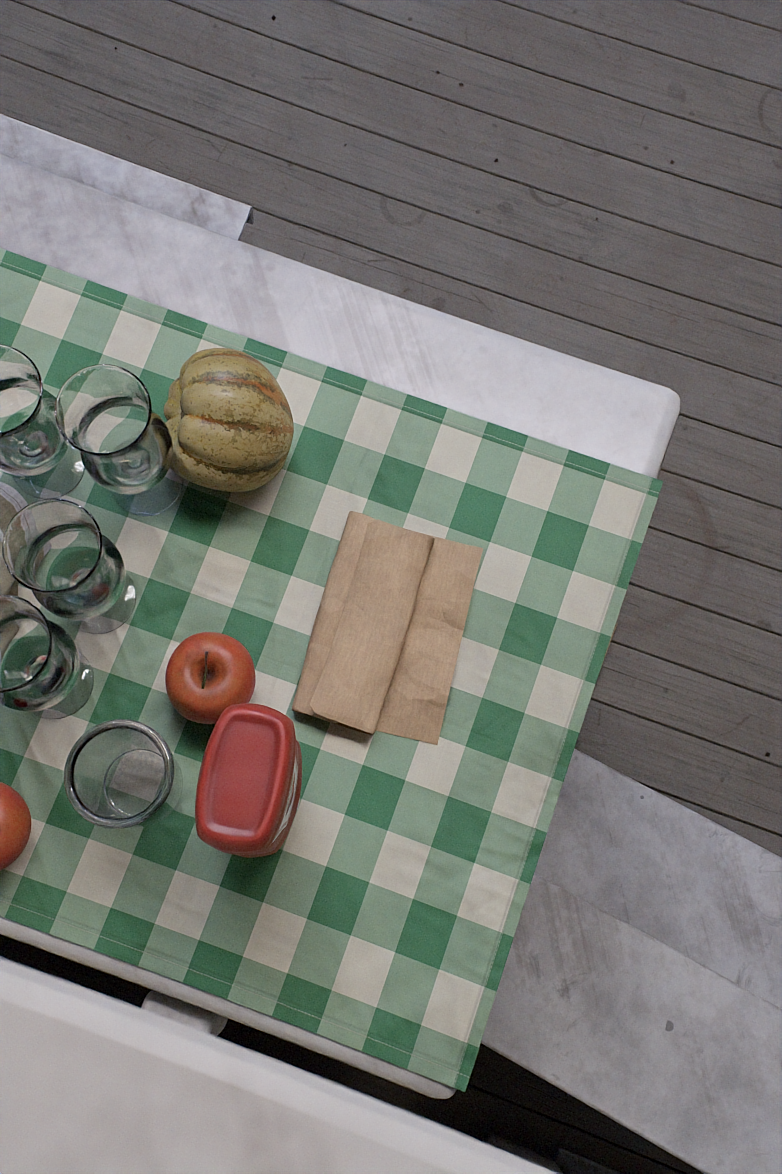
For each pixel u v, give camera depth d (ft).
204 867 2.932
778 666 5.897
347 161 6.407
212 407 2.846
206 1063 0.640
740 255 6.327
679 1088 4.195
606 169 6.415
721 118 6.475
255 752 2.450
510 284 6.281
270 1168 0.627
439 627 3.050
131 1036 0.642
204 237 3.270
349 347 3.212
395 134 6.440
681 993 4.256
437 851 2.946
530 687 3.031
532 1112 5.480
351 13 6.570
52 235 3.261
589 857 5.021
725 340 6.232
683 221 6.361
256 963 2.889
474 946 2.904
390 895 2.924
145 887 2.921
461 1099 5.481
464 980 2.888
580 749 5.802
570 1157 5.412
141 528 3.100
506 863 2.943
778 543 6.020
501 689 3.029
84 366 3.185
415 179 6.392
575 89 6.501
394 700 3.009
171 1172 0.626
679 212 6.371
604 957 4.275
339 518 3.113
